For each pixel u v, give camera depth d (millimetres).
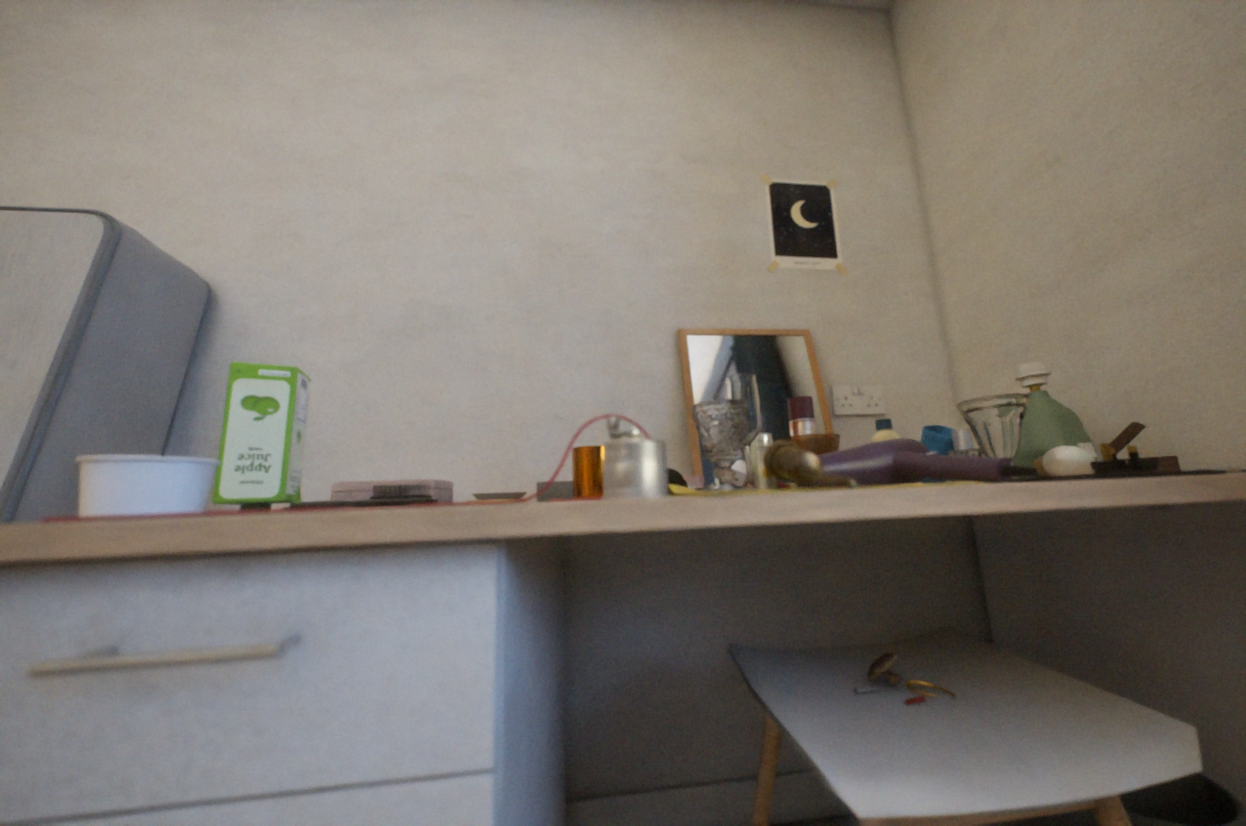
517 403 1034
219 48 1110
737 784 926
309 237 1049
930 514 384
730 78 1280
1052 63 910
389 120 1129
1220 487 424
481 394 1028
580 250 1125
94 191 1009
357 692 335
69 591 325
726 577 1017
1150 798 702
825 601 1034
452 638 349
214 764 316
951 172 1173
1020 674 611
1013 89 996
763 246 1190
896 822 450
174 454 929
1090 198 847
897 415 1145
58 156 1014
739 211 1202
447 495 855
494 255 1095
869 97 1328
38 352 707
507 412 1028
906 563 1074
